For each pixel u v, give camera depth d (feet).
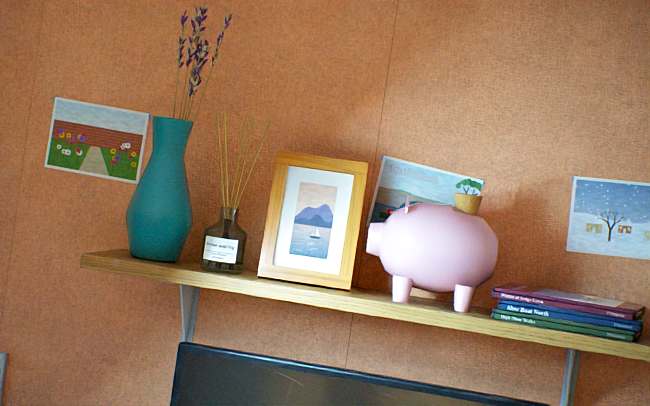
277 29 8.921
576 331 8.108
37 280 9.202
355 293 8.468
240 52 8.962
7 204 9.226
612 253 8.607
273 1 8.922
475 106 8.731
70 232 9.161
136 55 9.071
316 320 8.912
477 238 8.283
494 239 8.351
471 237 8.279
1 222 9.234
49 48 9.163
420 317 8.178
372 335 8.857
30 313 9.213
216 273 8.460
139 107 9.073
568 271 8.657
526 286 8.528
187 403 8.671
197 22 9.003
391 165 8.813
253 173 8.961
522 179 8.692
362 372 8.521
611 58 8.596
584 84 8.624
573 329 8.111
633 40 8.574
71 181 9.154
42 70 9.173
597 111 8.614
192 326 9.024
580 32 8.623
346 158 8.864
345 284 8.486
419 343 8.810
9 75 9.209
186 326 8.972
